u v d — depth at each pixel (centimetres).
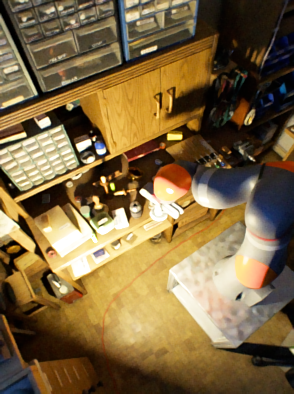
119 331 180.5
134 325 182.1
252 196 72.8
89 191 151.8
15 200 129.6
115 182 154.4
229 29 144.3
